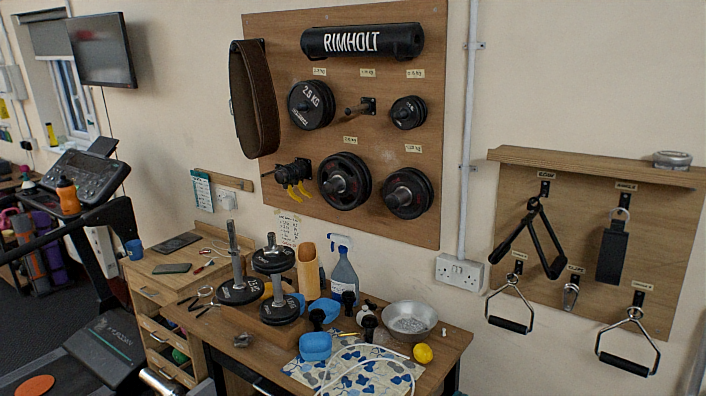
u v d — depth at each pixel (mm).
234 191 2059
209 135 2041
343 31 1307
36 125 3290
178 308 1634
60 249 3748
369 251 1665
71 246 3350
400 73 1339
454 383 1490
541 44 1101
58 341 2858
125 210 2041
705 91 940
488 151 1149
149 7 2015
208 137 2051
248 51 1568
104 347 2464
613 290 1162
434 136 1335
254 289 1518
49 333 2941
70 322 3048
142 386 2458
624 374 1231
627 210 1081
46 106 3233
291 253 1359
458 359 1472
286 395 1329
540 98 1141
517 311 1370
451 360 1323
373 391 1220
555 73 1102
